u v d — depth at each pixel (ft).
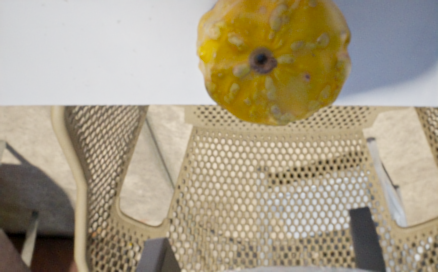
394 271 2.523
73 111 1.642
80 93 0.949
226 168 2.725
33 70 0.888
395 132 5.494
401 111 5.140
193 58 0.863
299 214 5.885
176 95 0.955
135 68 0.886
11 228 8.139
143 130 5.483
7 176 6.476
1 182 6.636
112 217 2.294
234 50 0.577
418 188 6.735
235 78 0.578
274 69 0.558
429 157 5.984
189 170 2.682
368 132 5.497
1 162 6.143
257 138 2.798
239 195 2.695
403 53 0.844
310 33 0.551
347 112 2.837
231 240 8.429
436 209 7.382
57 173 6.378
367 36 0.810
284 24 0.555
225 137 2.774
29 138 5.638
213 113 2.653
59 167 6.236
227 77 0.589
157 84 0.926
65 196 6.982
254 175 6.381
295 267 0.195
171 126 5.412
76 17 0.776
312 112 0.639
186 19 0.783
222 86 0.601
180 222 2.615
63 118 1.552
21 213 7.561
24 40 0.819
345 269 0.192
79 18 0.778
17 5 0.750
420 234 2.491
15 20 0.778
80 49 0.841
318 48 0.558
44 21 0.782
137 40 0.824
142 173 6.351
